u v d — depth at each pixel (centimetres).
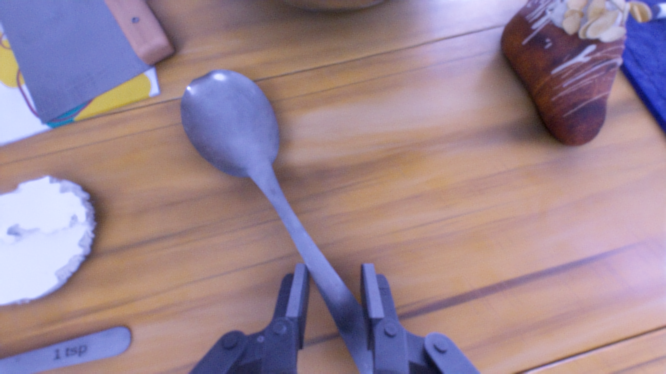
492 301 15.5
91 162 18.7
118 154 18.9
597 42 16.1
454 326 15.2
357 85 20.4
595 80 16.2
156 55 20.1
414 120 19.4
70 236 16.1
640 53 20.3
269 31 22.2
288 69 21.0
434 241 16.7
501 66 20.8
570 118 16.9
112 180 18.3
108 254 16.7
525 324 15.1
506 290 15.7
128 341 15.0
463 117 19.4
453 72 20.7
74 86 20.2
